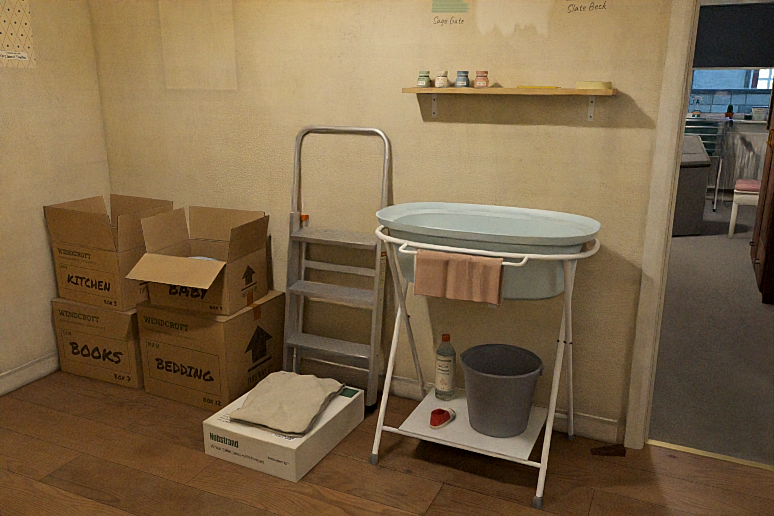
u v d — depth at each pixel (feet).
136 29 9.977
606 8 7.224
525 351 8.071
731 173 23.562
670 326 12.221
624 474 7.721
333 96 8.867
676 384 9.949
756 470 7.818
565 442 8.379
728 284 14.651
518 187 8.108
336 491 7.395
